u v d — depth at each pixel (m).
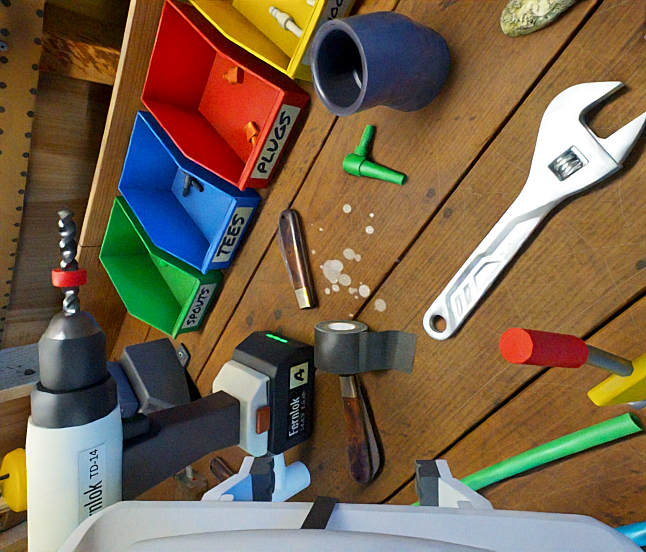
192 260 0.559
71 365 0.324
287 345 0.472
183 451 0.406
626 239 0.289
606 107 0.290
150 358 0.667
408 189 0.390
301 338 0.503
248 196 0.512
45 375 0.326
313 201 0.469
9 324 0.822
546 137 0.302
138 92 0.541
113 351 0.868
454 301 0.363
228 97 0.541
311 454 0.510
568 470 0.327
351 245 0.440
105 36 0.532
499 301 0.346
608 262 0.296
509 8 0.313
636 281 0.288
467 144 0.351
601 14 0.289
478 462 0.372
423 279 0.389
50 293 0.822
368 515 0.175
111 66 0.518
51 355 0.321
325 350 0.409
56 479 0.328
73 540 0.168
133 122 0.564
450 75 0.356
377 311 0.426
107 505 0.353
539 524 0.169
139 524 0.177
